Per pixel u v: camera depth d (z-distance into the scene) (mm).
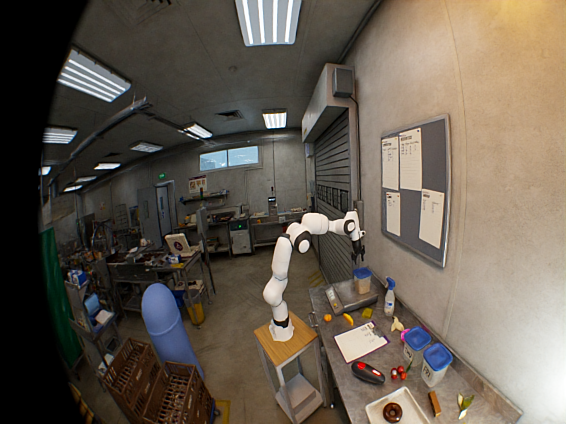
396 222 1239
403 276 1224
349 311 1301
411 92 969
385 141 1285
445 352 699
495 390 426
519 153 413
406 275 1189
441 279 870
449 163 759
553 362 192
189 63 1274
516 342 395
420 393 642
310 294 1539
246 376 1536
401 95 1066
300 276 3806
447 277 827
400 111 1104
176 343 1044
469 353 637
